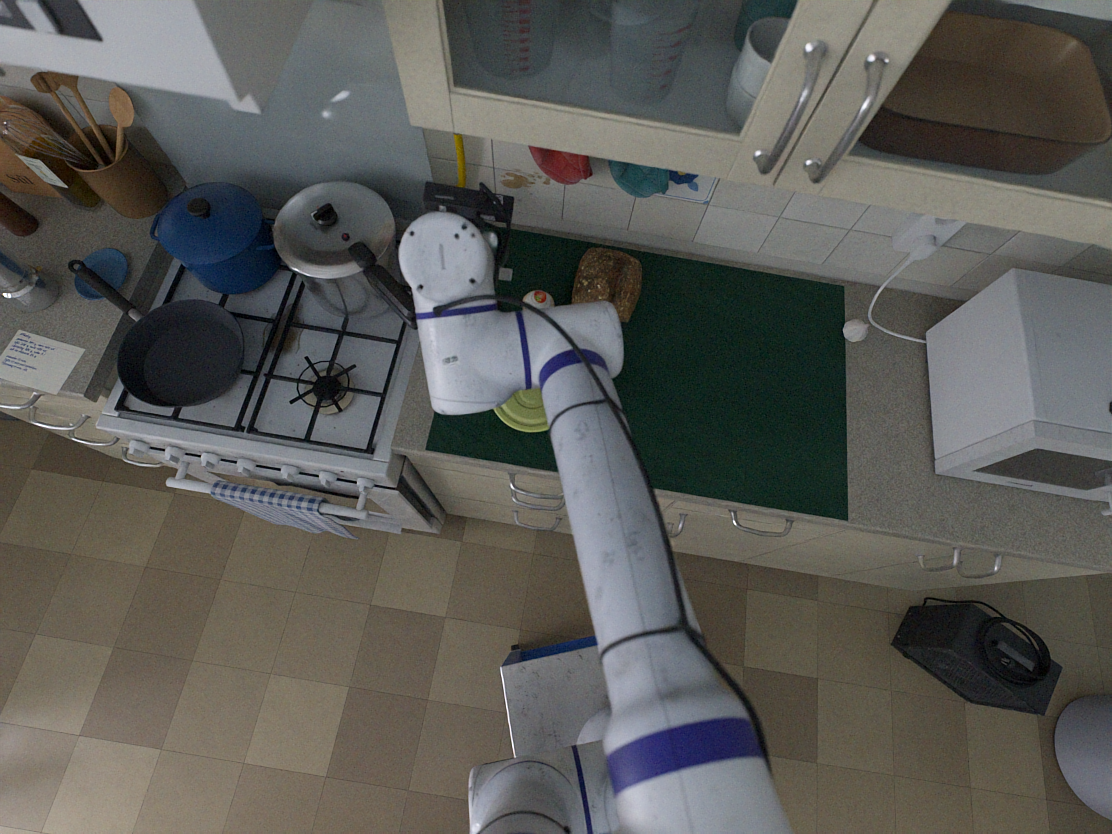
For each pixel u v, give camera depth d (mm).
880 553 1421
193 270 1149
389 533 1944
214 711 1732
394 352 1218
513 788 726
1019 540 1140
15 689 1716
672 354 1229
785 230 1220
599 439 571
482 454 1127
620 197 1205
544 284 1267
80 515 1897
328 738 1728
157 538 1889
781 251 1283
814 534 1338
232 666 1776
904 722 1848
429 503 1624
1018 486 1156
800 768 1783
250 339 1237
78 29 465
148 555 1869
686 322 1258
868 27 505
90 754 1673
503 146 1124
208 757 1690
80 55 488
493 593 1900
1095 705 1784
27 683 1723
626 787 386
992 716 1871
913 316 1304
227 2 470
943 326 1215
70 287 1191
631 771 386
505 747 1750
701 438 1169
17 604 1794
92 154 1189
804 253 1278
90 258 1202
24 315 1164
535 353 679
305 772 1694
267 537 1913
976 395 1082
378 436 1182
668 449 1156
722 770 368
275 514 1438
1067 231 684
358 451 1141
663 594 464
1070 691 1914
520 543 1961
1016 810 1782
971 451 1071
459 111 660
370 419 1193
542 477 1150
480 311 668
